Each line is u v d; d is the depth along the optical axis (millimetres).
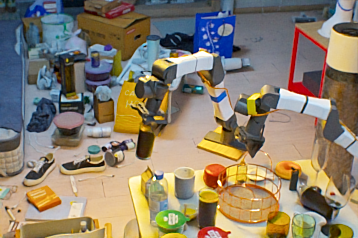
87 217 3079
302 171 2458
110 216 3321
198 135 4101
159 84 2179
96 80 4557
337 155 3439
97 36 5188
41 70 4573
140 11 6020
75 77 4149
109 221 3284
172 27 5853
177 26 5881
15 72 4258
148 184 2250
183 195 2259
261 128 2216
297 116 4372
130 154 3872
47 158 3721
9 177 3615
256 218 2186
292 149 3978
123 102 3974
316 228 2033
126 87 3918
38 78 4600
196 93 4627
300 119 4334
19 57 4496
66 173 3644
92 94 4586
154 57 4233
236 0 6195
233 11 6236
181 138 4061
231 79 4882
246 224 2155
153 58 4235
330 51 3235
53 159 3684
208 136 2625
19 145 3605
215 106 2461
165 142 4011
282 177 2396
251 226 2146
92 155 3849
